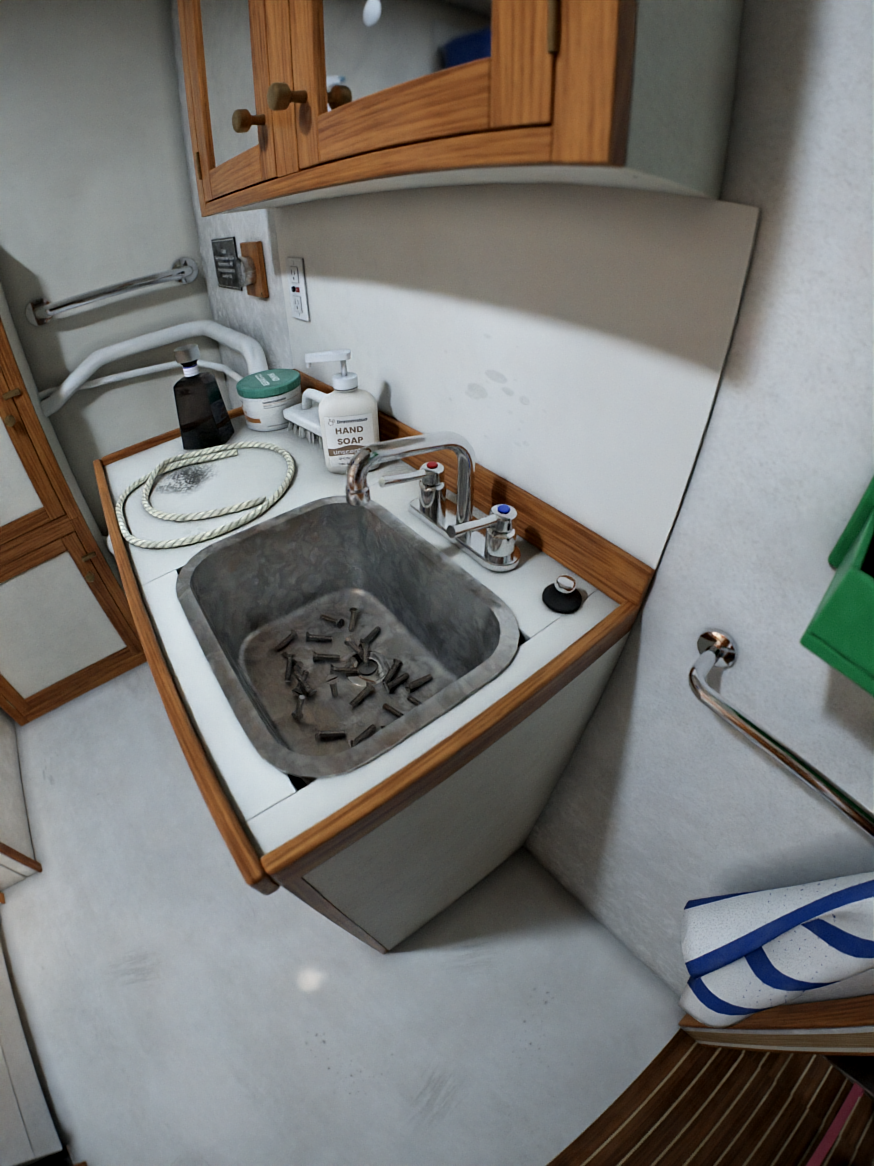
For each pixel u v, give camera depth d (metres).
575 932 0.883
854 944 0.259
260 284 0.842
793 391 0.265
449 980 0.816
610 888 0.785
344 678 0.585
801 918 0.299
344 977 0.818
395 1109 0.604
